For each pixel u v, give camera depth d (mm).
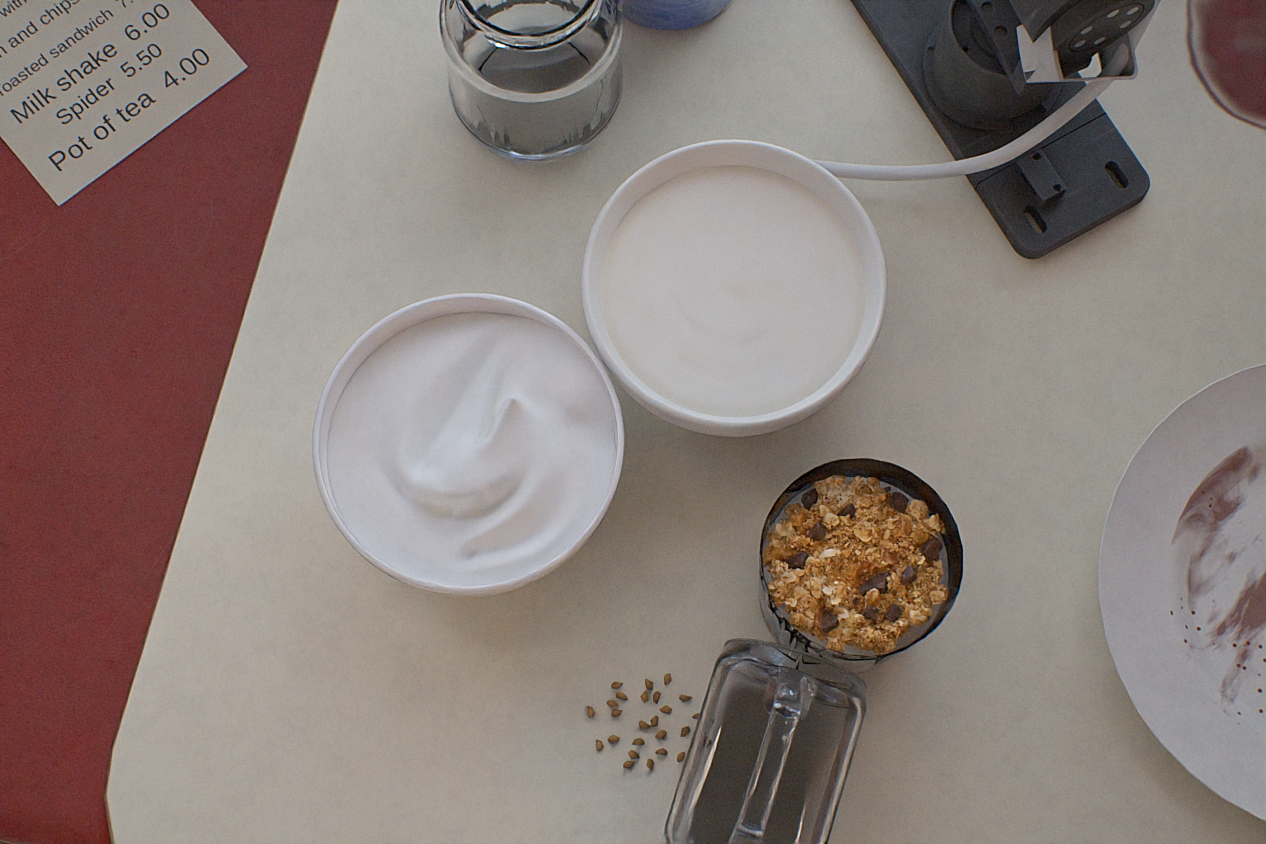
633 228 980
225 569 991
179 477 1286
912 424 1016
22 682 1250
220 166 1341
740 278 974
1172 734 960
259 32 1367
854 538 917
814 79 1064
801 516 921
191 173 1340
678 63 1066
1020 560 998
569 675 980
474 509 943
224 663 979
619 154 1052
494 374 961
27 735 1242
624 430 1013
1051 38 946
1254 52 1072
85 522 1277
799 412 944
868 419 1016
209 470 1004
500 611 988
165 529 1277
